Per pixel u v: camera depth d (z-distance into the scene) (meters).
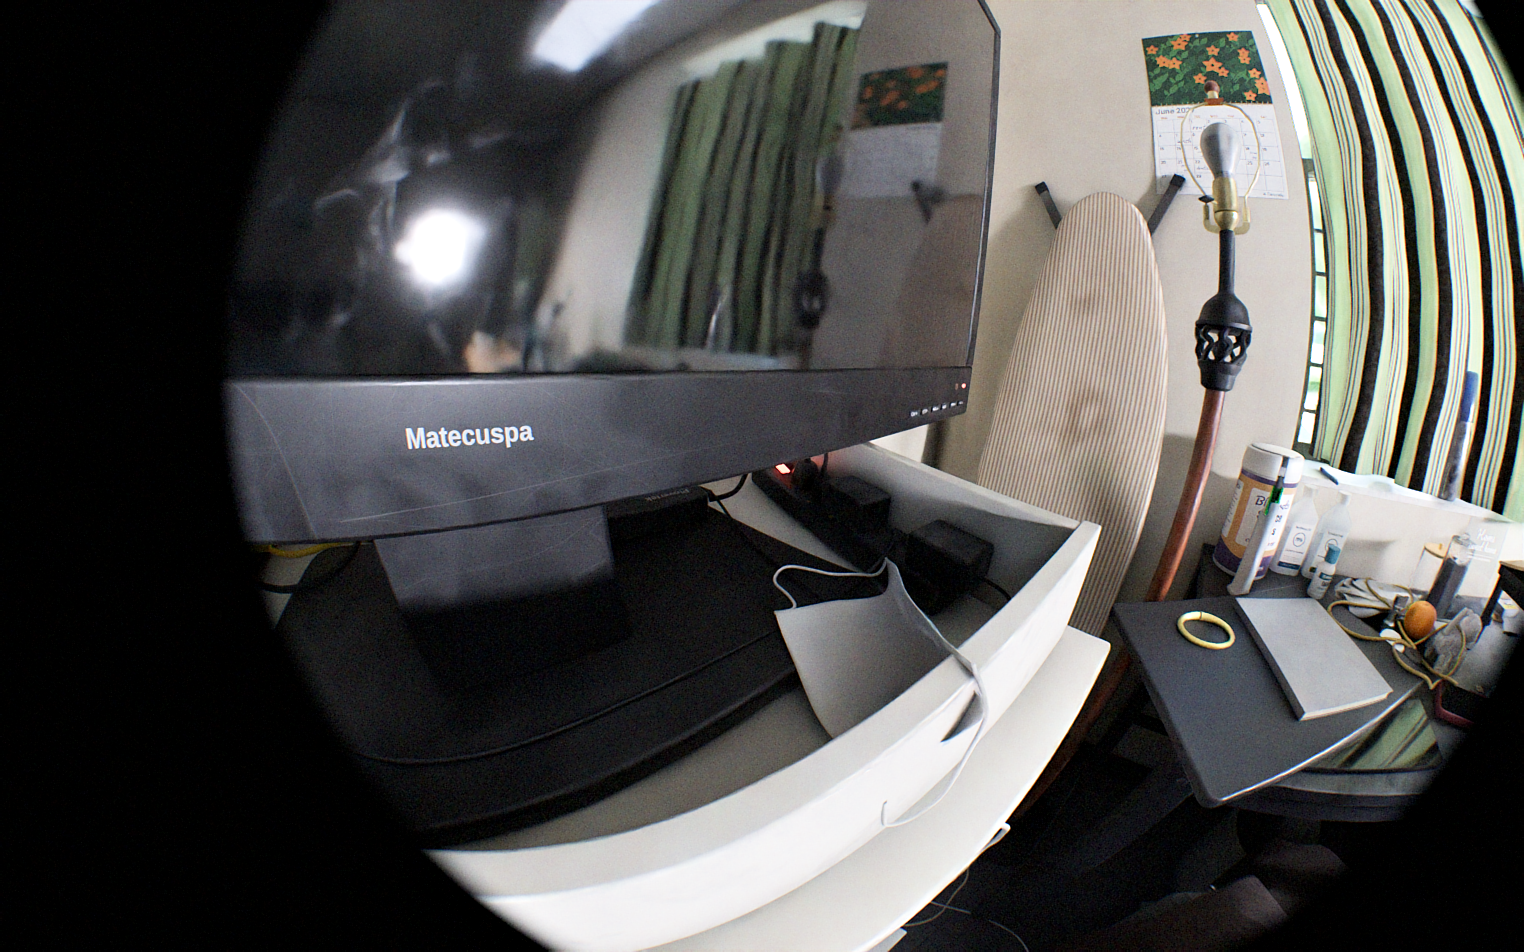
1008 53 0.836
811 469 0.425
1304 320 0.427
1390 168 0.286
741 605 0.227
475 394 0.093
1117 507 0.569
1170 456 0.603
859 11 0.234
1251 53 0.410
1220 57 0.464
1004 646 0.131
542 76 0.088
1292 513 0.376
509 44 0.068
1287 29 0.383
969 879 0.299
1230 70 0.456
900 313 0.360
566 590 0.133
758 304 0.222
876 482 0.393
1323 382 0.438
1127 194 0.661
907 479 0.363
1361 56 0.247
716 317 0.198
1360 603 0.206
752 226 0.208
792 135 0.217
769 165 0.208
